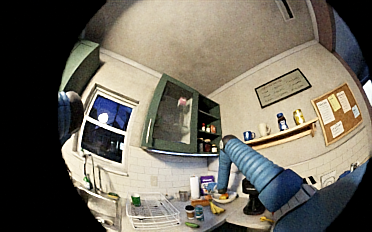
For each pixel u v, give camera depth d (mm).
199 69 1095
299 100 637
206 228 245
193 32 646
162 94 712
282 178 145
